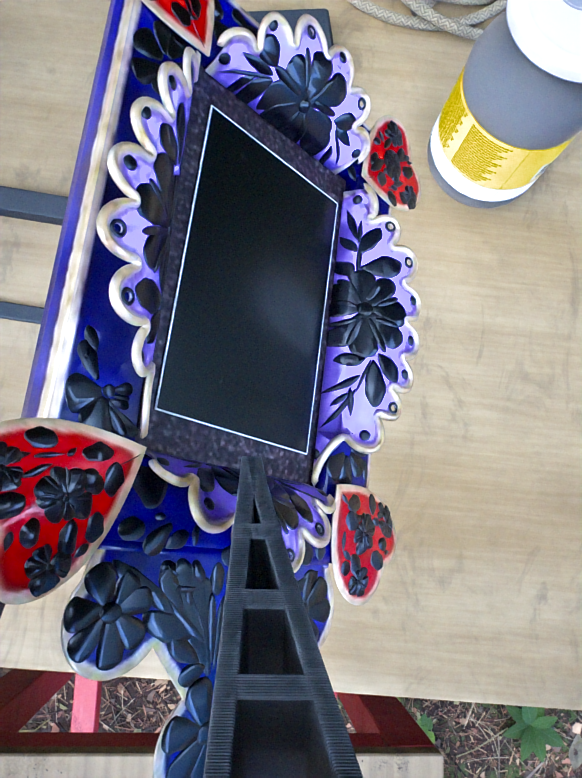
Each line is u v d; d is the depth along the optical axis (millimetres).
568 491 397
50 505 110
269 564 104
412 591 378
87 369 120
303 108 169
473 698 370
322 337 182
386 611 374
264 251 165
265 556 108
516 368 409
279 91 163
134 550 125
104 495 119
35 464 109
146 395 123
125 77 132
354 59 441
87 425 118
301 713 83
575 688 375
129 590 124
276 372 165
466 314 413
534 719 1086
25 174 406
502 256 423
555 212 432
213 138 154
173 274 143
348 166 190
